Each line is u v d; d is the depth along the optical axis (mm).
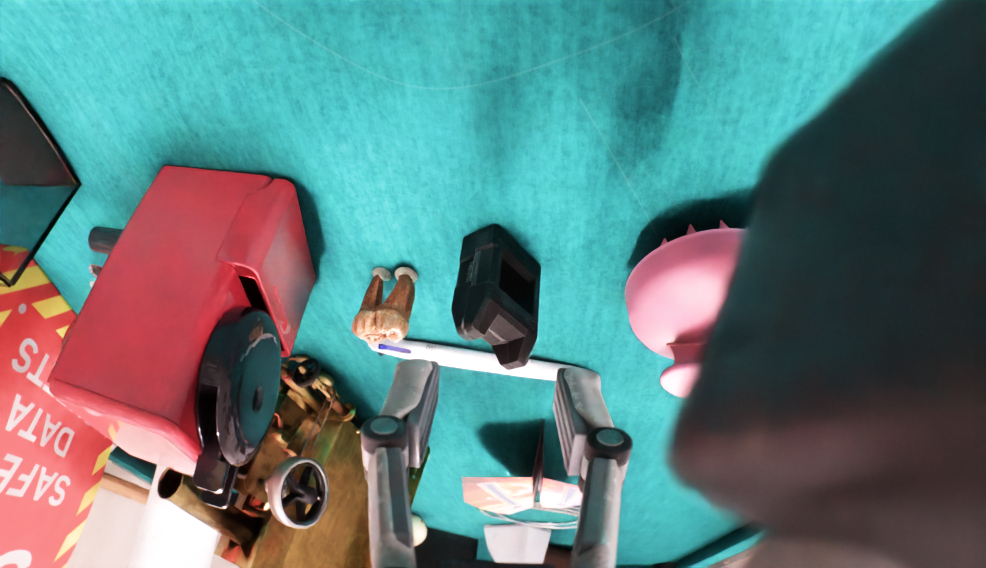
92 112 203
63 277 341
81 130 213
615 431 130
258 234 210
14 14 161
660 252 215
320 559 352
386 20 167
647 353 322
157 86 192
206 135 214
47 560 362
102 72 184
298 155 221
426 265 274
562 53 171
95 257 290
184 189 221
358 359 370
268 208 219
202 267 197
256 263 204
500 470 551
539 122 196
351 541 388
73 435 393
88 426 419
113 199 256
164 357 171
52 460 362
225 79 189
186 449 171
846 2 132
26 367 326
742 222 223
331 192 238
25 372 325
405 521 98
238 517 324
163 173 226
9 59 179
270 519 341
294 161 224
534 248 254
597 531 97
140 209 211
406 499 105
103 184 246
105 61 180
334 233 261
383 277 277
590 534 97
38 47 173
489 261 232
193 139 216
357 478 406
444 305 302
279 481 307
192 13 163
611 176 213
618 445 125
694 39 158
